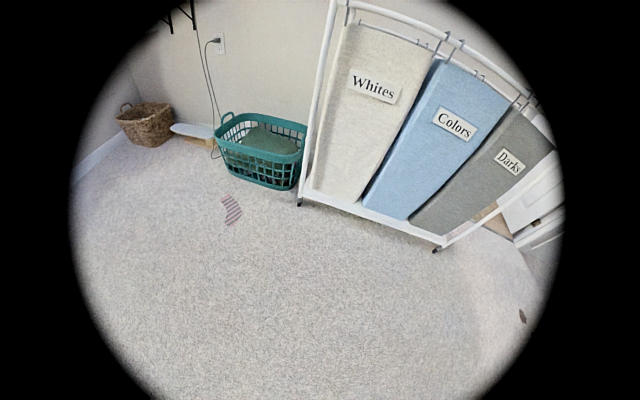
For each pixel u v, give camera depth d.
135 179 0.733
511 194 1.134
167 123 0.912
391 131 0.436
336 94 0.399
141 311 0.415
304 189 0.737
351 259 0.715
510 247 0.975
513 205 1.092
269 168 0.735
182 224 0.656
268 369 0.425
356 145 0.511
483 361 0.472
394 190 0.602
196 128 0.940
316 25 0.466
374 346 0.516
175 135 1.019
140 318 0.400
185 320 0.451
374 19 0.400
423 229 0.725
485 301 0.668
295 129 0.870
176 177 0.798
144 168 0.791
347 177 0.624
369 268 0.704
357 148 0.518
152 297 0.457
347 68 0.338
